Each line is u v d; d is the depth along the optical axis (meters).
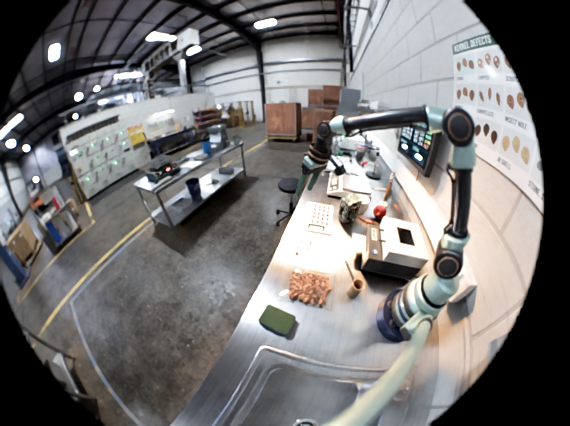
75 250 1.481
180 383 0.536
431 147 0.417
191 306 1.153
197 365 0.703
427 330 0.107
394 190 0.931
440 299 0.159
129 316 0.928
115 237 1.882
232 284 1.371
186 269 1.506
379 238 0.459
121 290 1.152
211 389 0.198
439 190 0.432
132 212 2.491
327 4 3.901
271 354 0.296
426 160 0.463
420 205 0.531
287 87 11.021
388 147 1.155
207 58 11.487
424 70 0.398
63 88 3.458
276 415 0.184
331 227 0.691
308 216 0.771
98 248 1.630
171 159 5.407
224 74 12.149
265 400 0.239
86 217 2.389
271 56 9.885
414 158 0.576
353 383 0.242
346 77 6.034
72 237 1.747
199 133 7.982
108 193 3.429
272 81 11.159
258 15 5.563
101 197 3.254
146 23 3.560
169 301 1.166
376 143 1.410
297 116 5.425
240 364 0.272
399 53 0.611
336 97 7.045
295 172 3.432
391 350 0.225
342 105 2.244
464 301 0.149
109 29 2.219
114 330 0.739
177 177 1.750
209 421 0.107
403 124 0.207
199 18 4.852
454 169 0.139
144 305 1.076
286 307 0.418
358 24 1.596
